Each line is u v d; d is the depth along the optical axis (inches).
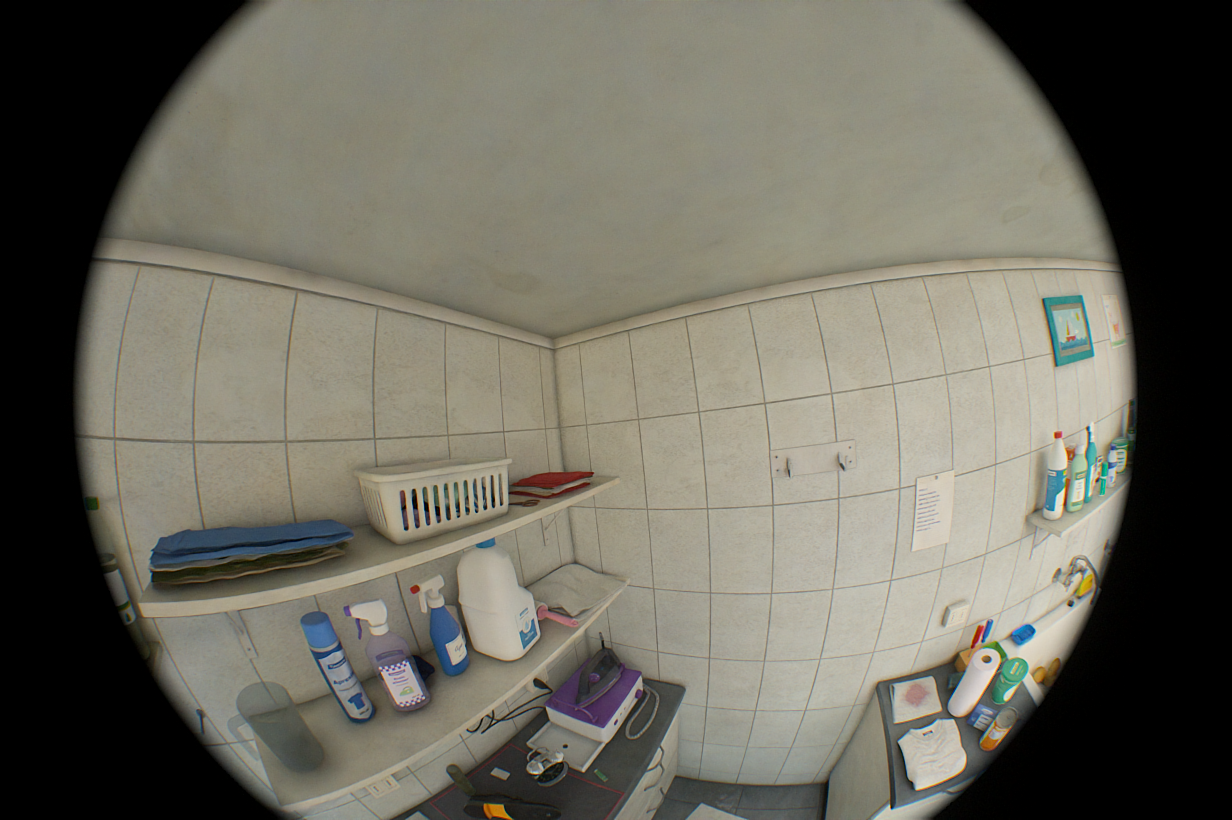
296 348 16.09
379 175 11.07
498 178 14.04
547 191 15.87
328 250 15.14
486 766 17.56
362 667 14.28
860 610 23.97
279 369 14.74
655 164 14.30
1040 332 11.45
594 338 43.29
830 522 27.73
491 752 20.02
